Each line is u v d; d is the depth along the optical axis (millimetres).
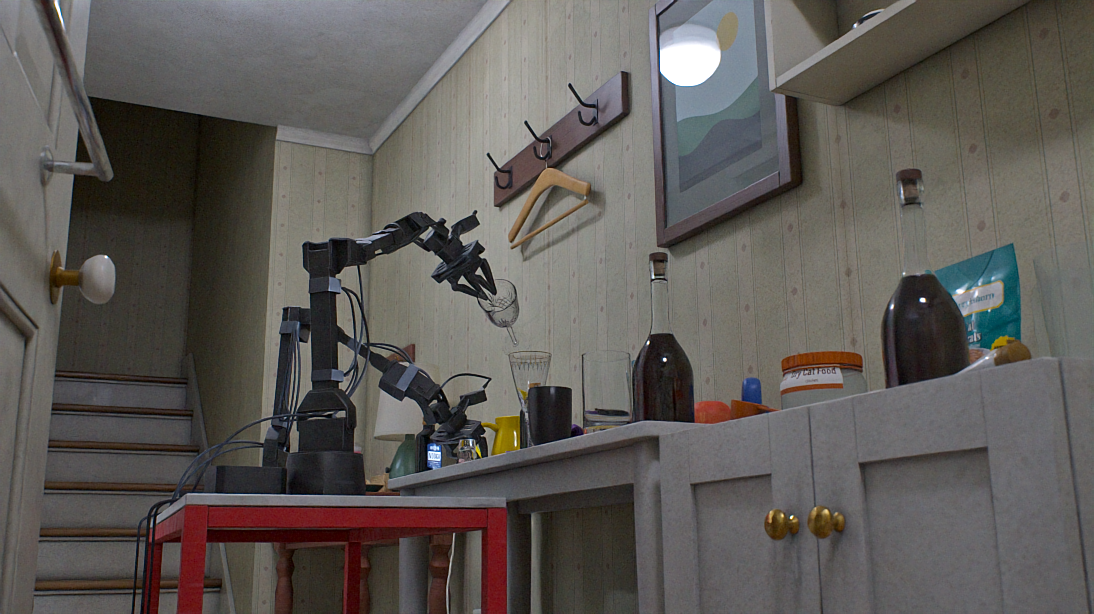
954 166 1501
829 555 1136
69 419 4853
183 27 3253
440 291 3322
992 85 1454
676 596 1385
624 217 2328
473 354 3032
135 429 4967
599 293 2398
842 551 1120
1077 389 928
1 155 945
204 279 5266
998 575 952
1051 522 899
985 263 1339
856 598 1095
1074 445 912
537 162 2719
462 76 3324
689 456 1388
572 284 2521
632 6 2384
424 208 3532
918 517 1041
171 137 5830
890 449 1072
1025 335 1369
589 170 2497
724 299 1966
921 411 1040
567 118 2586
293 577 3680
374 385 3846
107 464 4652
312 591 3698
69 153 1269
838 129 1727
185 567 1469
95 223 5562
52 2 796
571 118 2567
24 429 1116
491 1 3090
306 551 3718
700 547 1361
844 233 1692
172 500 1683
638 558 1504
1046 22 1384
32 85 1095
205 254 5314
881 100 1645
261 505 1526
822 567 1144
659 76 2207
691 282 2069
